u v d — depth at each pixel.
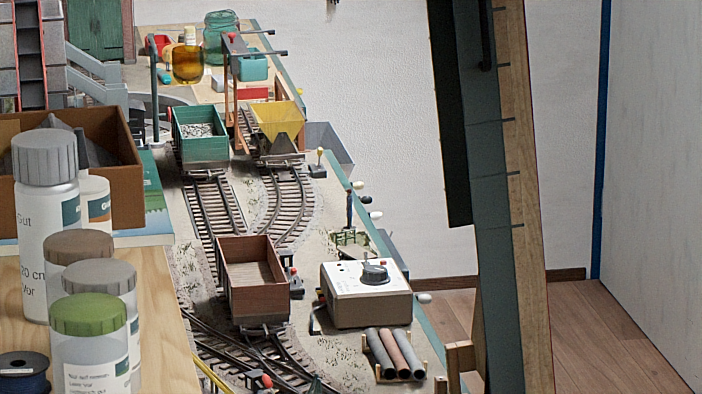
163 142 4.187
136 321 1.403
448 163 2.523
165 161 4.093
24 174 1.510
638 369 4.960
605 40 5.300
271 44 5.279
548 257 5.532
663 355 5.012
